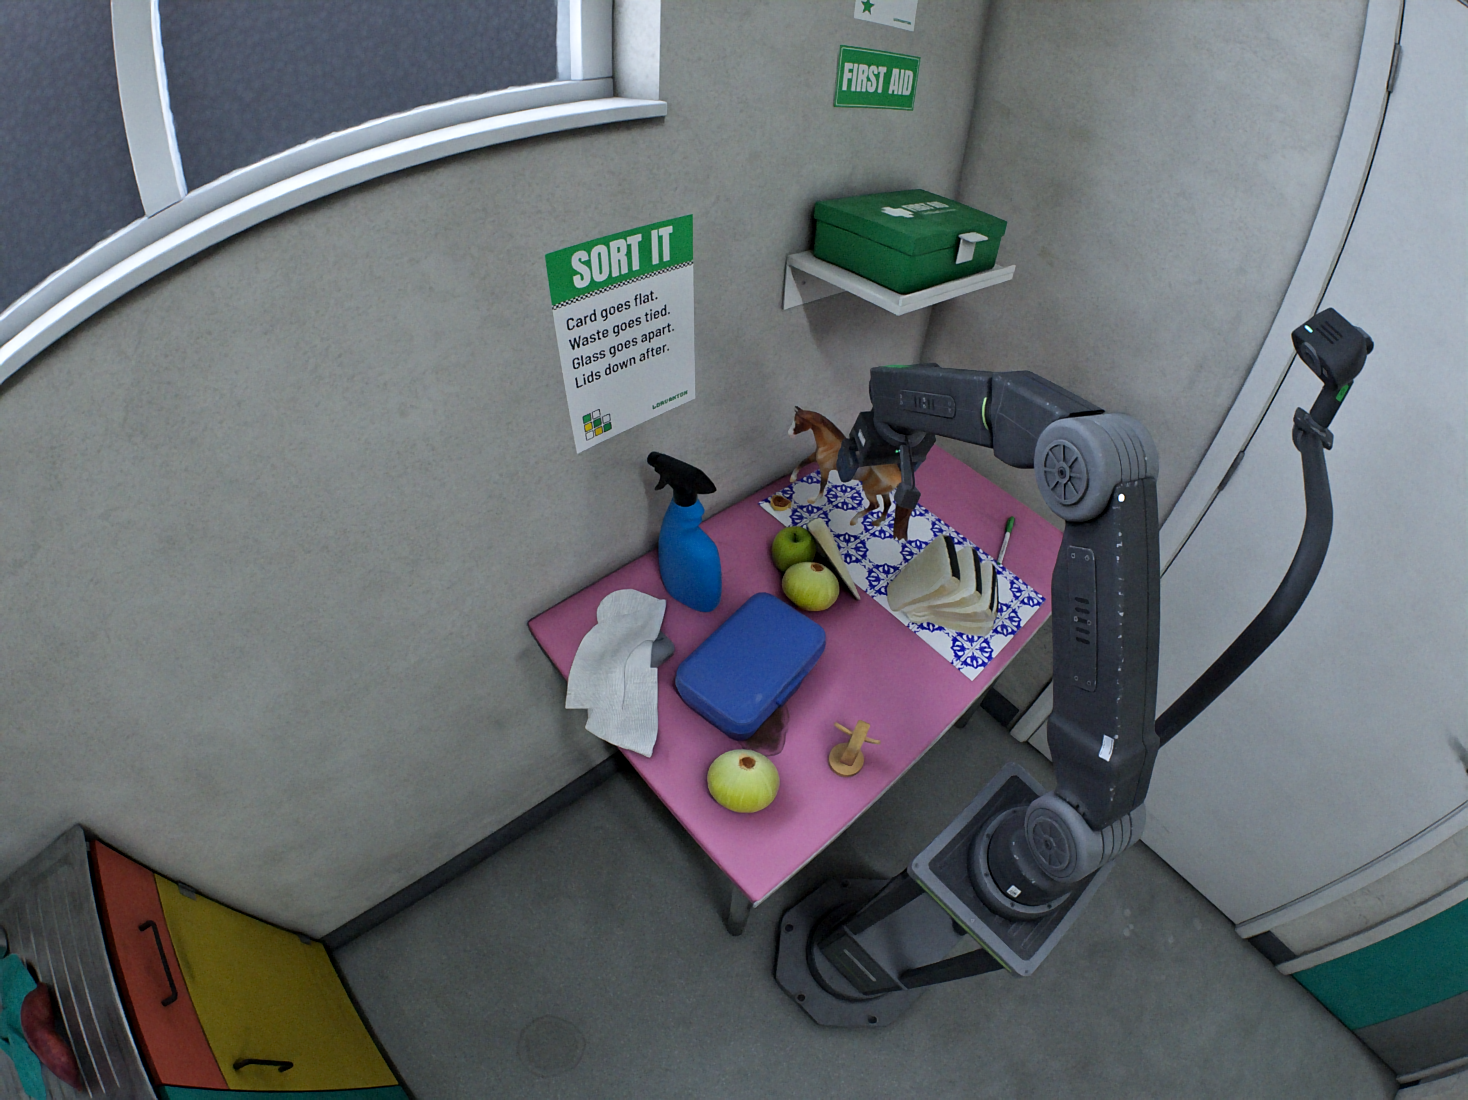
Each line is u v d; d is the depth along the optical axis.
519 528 0.844
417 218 0.488
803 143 0.743
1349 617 0.750
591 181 0.592
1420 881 0.638
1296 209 0.563
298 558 0.604
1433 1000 0.531
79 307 0.261
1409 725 0.664
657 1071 1.025
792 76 0.651
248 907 0.807
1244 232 0.657
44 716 0.371
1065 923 0.522
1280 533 0.830
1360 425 0.628
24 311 0.254
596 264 0.670
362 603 0.711
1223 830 1.150
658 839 1.425
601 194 0.612
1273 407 0.756
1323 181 0.499
